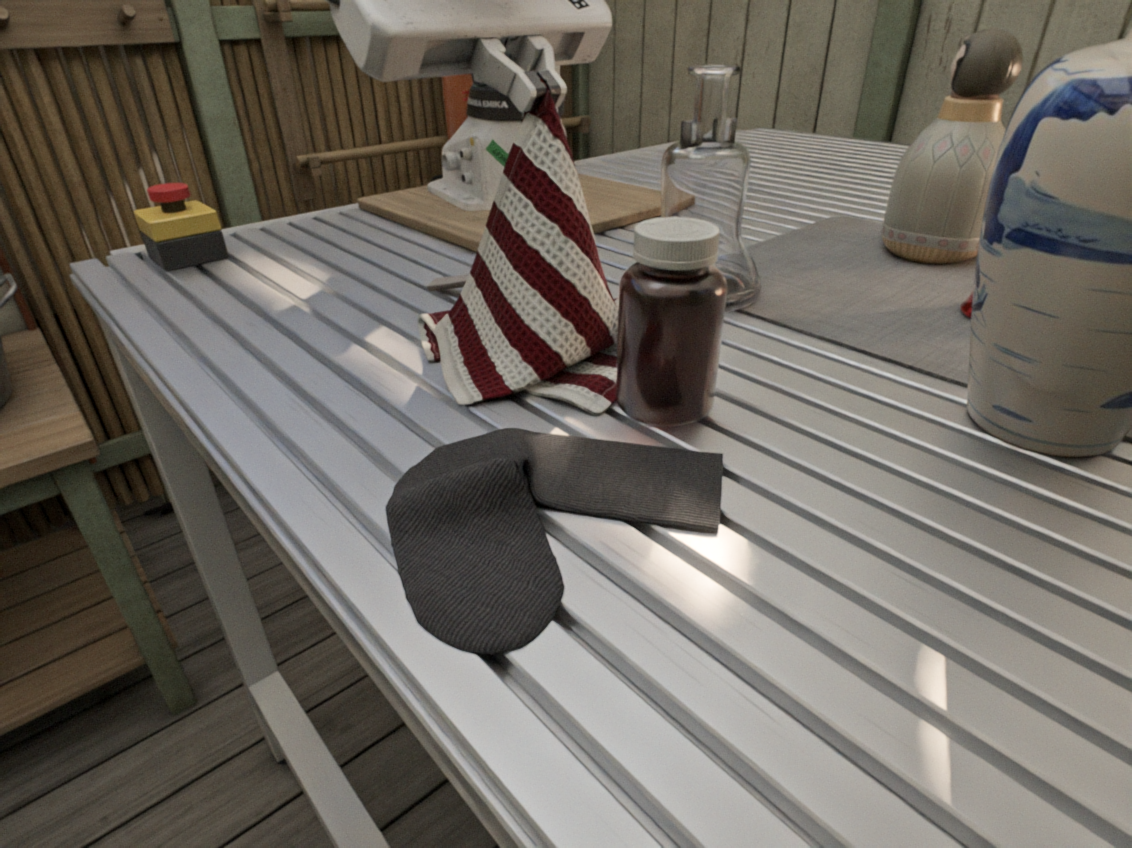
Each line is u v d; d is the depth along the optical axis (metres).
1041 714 0.261
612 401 0.469
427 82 1.736
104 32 1.262
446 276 0.720
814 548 0.343
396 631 0.303
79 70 1.289
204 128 1.441
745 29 1.599
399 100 1.719
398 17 0.394
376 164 1.735
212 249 0.756
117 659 1.208
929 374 0.498
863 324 0.572
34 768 1.213
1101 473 0.393
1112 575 0.323
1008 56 0.614
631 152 1.298
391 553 0.364
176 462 0.874
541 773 0.245
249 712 1.302
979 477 0.392
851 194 0.970
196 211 0.741
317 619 1.498
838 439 0.428
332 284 0.691
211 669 1.389
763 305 0.612
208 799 1.159
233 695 1.335
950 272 0.676
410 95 1.742
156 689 1.351
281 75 1.493
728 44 1.643
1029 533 0.358
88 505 1.051
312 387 0.502
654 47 1.806
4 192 1.509
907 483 0.388
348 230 0.865
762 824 0.228
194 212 0.737
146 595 1.169
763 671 0.281
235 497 0.500
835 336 0.552
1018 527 0.361
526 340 0.478
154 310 0.661
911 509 0.368
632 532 0.356
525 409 0.486
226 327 0.617
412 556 0.339
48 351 1.252
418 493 0.359
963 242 0.669
